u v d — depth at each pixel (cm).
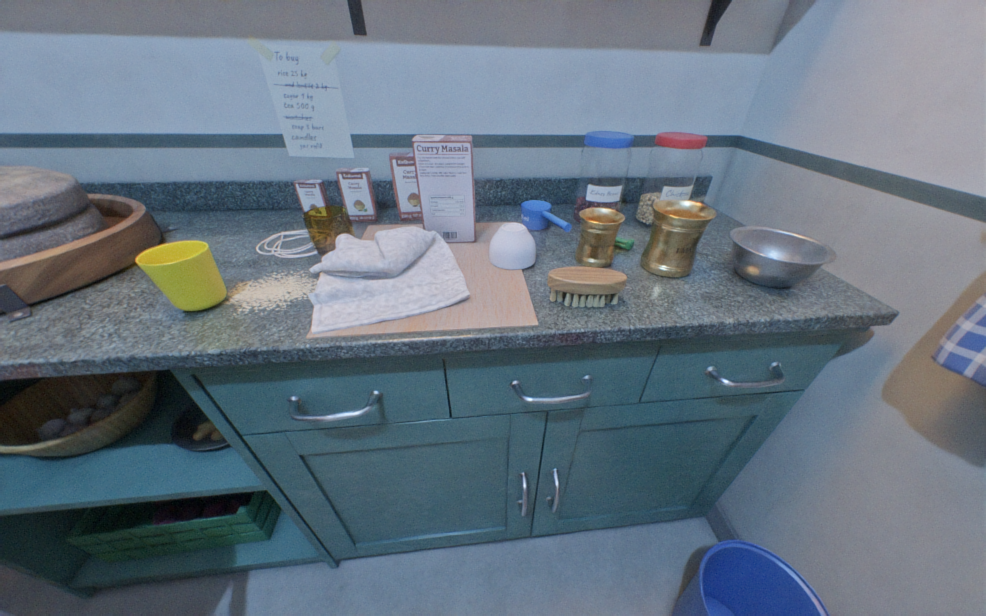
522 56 75.8
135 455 74.8
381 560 100.4
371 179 78.6
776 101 79.7
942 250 53.1
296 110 77.0
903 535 60.0
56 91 70.7
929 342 55.2
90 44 67.1
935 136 53.2
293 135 79.8
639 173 94.2
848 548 69.2
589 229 61.8
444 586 95.7
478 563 100.2
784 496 83.2
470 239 72.3
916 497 57.9
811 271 56.3
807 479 77.1
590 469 81.1
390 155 74.7
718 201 99.8
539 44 74.9
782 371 62.1
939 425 54.5
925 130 54.3
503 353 52.8
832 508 72.0
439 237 67.0
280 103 76.0
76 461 73.5
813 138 71.8
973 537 51.4
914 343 57.1
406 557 101.1
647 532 107.8
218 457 74.8
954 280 52.0
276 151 81.4
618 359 58.3
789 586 76.7
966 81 49.6
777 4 75.4
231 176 83.5
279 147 81.0
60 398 81.3
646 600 94.0
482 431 66.1
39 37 65.7
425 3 69.0
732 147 92.8
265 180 83.9
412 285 55.4
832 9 66.8
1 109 71.4
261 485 70.3
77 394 83.4
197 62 70.4
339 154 83.2
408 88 77.0
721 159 94.4
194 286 48.9
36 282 51.4
